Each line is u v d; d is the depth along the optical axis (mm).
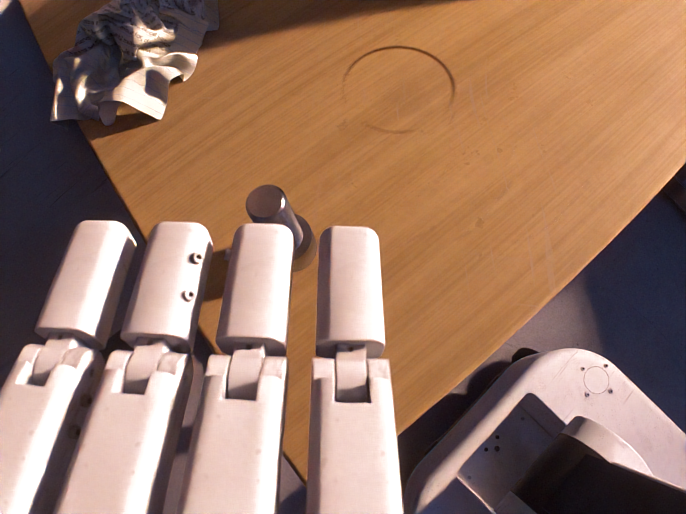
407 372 216
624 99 259
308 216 249
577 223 233
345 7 305
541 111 260
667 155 243
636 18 283
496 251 232
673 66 266
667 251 1112
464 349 217
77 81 276
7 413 61
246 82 288
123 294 980
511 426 813
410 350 219
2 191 546
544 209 238
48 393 64
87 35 273
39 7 354
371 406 67
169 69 274
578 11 288
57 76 277
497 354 1069
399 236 240
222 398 69
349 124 268
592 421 525
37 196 600
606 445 490
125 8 262
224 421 64
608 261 1120
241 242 87
